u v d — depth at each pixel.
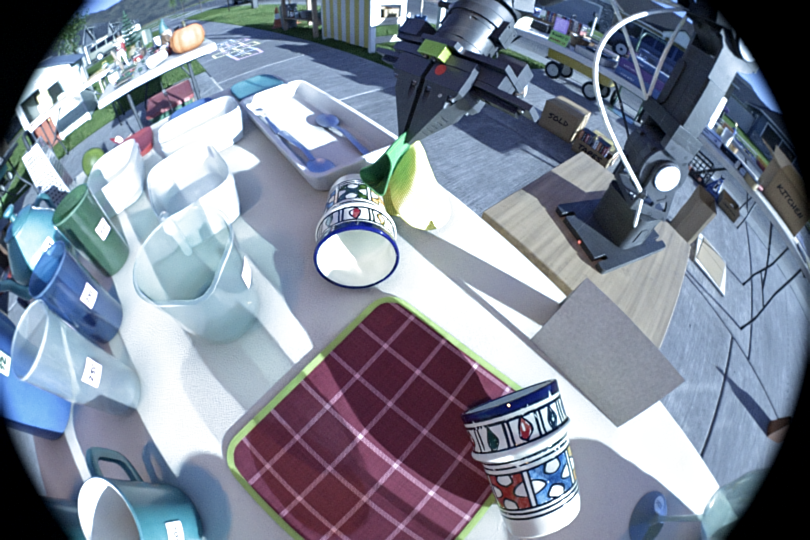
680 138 0.222
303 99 0.578
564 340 0.275
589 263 0.371
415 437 0.245
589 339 0.255
